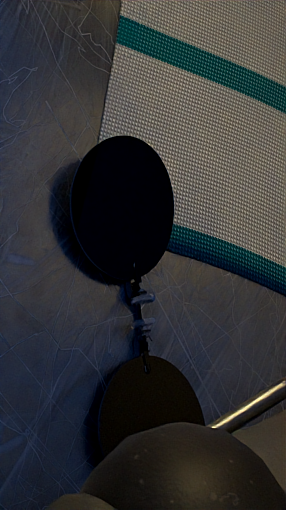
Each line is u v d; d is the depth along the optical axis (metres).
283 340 0.380
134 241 0.347
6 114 0.342
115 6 0.376
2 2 0.351
